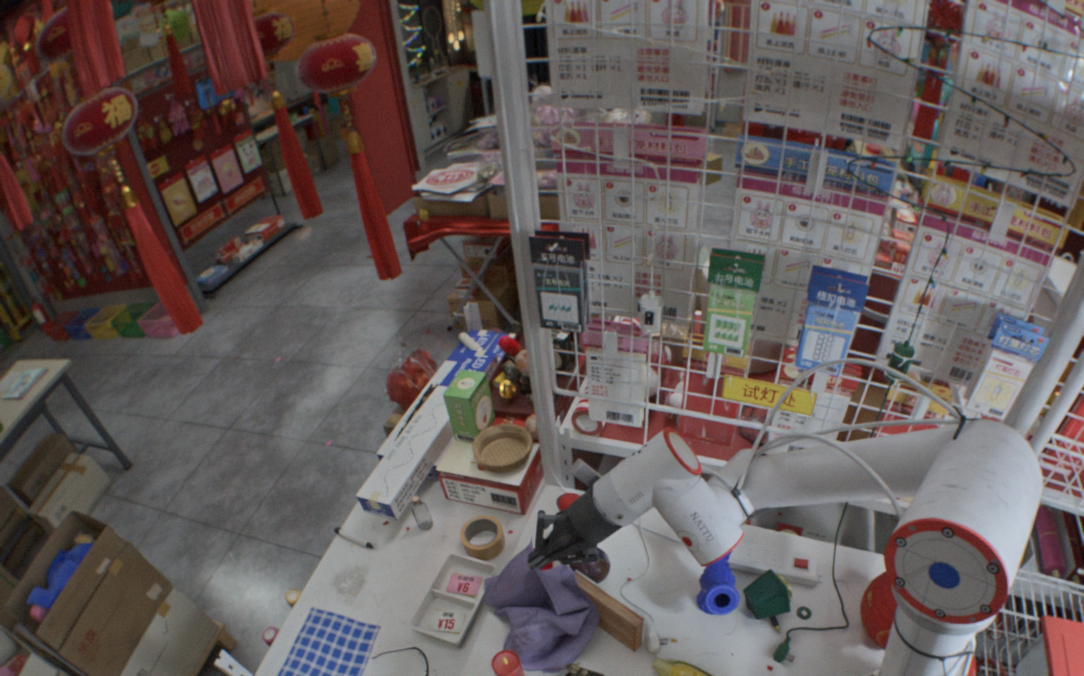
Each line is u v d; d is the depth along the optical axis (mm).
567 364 1513
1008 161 520
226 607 2102
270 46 834
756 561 1095
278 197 5185
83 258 3191
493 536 1370
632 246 792
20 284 3654
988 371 703
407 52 4668
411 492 1361
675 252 806
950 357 788
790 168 650
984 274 660
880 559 1124
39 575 1326
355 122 2945
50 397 3277
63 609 1240
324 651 1203
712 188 4412
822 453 693
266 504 2419
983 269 655
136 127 2588
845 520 1588
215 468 2588
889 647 597
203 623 1828
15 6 1185
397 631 1229
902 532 447
